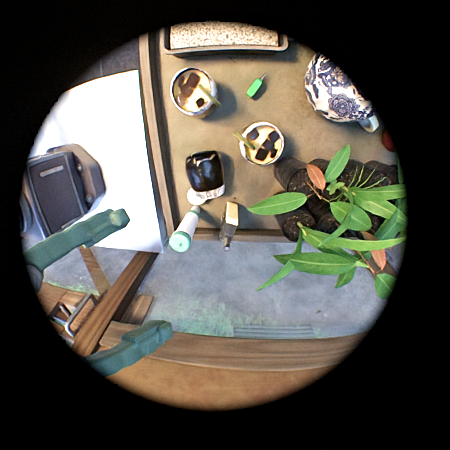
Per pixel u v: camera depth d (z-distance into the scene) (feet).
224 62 1.096
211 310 6.586
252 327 6.572
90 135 1.442
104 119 1.365
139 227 1.857
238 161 1.417
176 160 1.470
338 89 0.697
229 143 1.357
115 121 1.367
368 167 0.995
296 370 1.027
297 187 1.019
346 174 0.952
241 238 1.613
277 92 1.146
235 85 1.158
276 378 1.000
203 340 1.255
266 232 1.621
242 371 1.069
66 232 0.368
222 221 1.395
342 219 0.790
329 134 1.214
